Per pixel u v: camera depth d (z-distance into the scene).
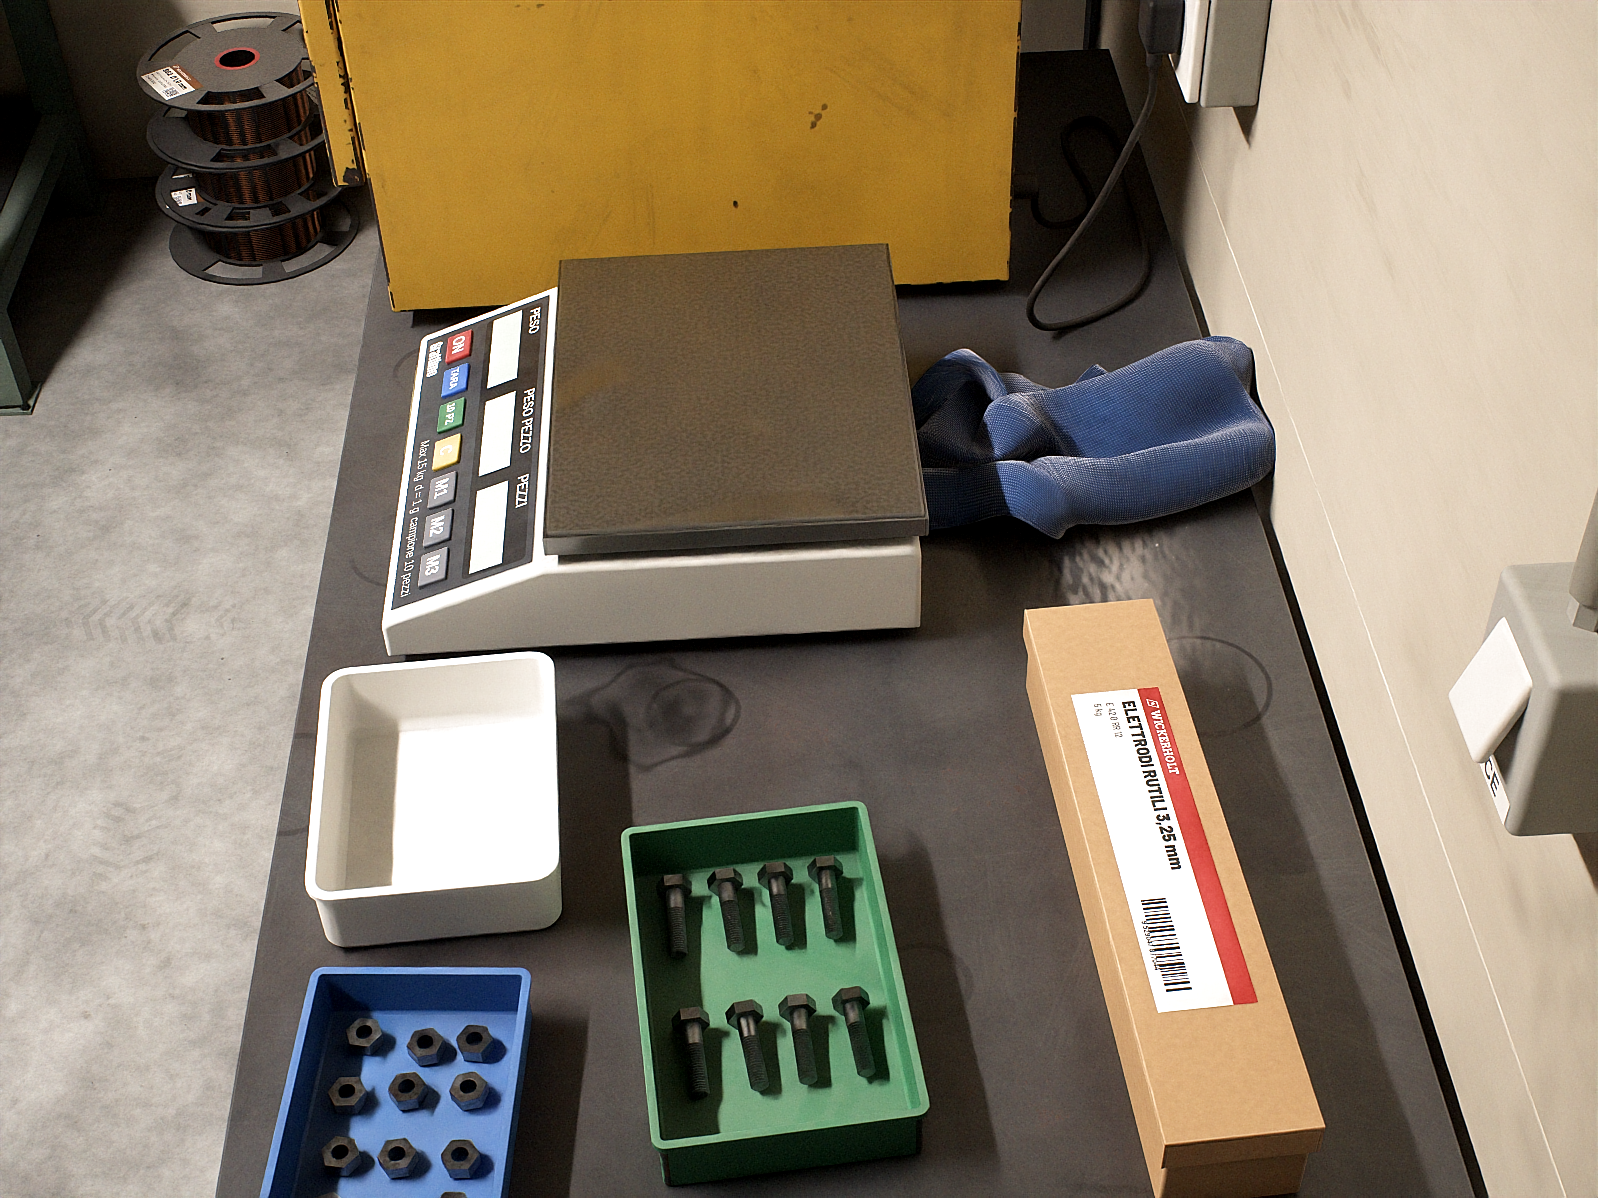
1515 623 0.834
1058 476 1.354
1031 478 1.356
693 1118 1.068
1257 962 1.055
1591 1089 0.896
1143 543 1.380
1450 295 1.024
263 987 1.138
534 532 1.290
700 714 1.278
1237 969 1.052
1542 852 0.940
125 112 3.382
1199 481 1.377
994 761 1.243
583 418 1.327
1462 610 1.032
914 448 1.297
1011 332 1.554
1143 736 1.170
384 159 1.480
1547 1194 0.954
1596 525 0.785
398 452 1.472
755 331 1.390
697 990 1.126
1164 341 1.541
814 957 1.140
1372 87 1.131
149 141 3.159
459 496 1.346
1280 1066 1.010
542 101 1.455
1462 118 0.993
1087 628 1.234
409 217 1.513
